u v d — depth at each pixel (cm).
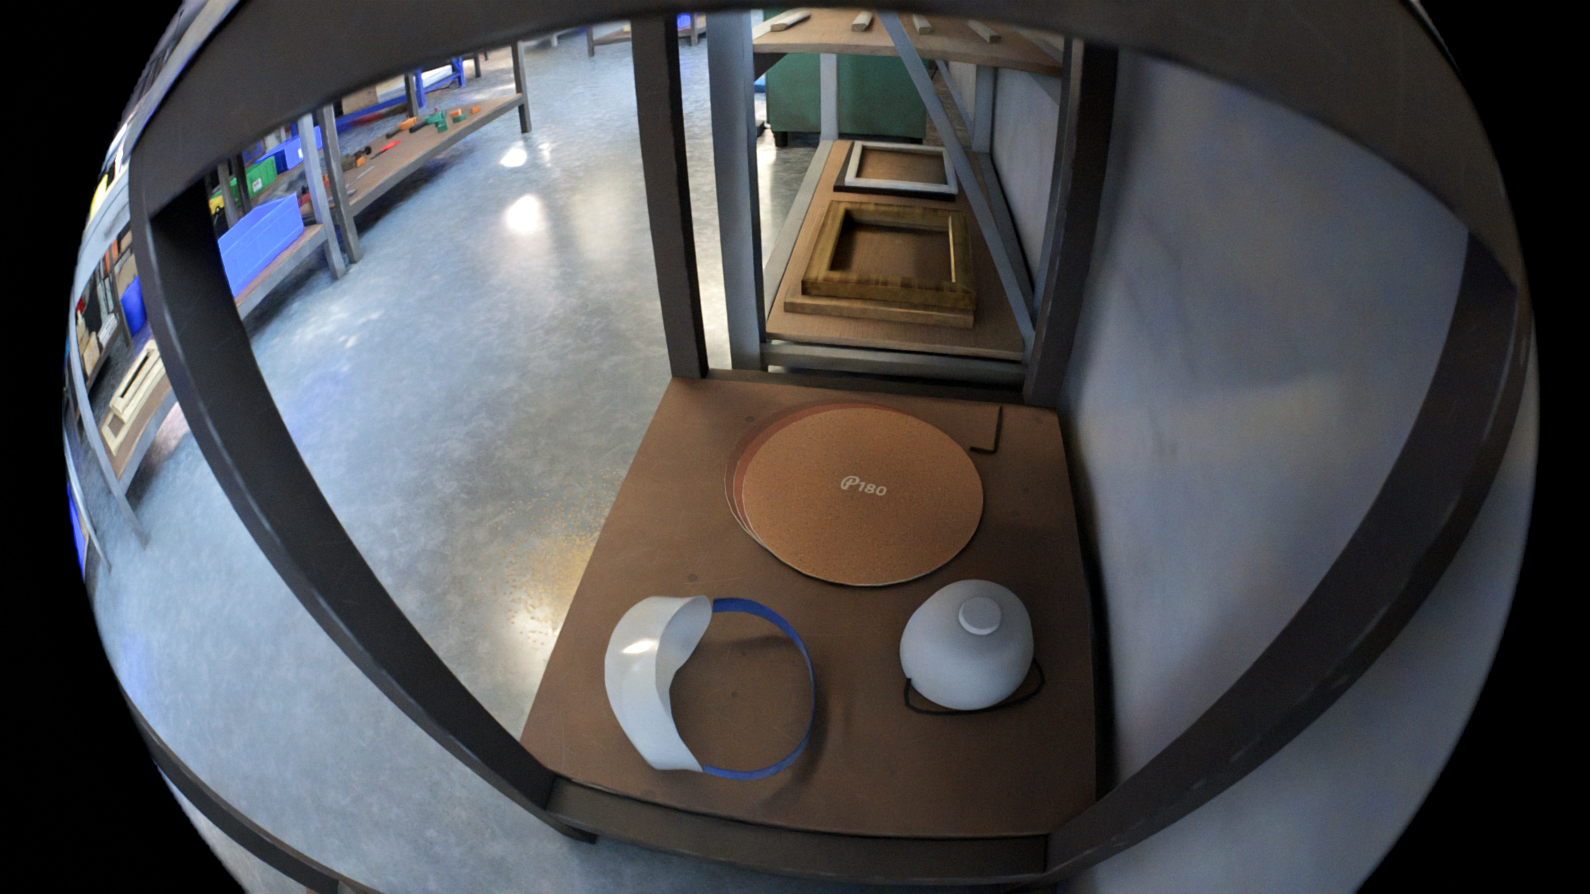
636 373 112.5
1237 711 20.3
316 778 48.9
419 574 78.1
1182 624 39.6
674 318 79.4
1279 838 16.9
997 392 83.3
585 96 301.4
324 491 89.4
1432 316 14.2
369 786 51.0
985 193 138.6
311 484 21.8
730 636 56.0
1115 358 63.7
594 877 48.5
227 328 15.7
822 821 42.2
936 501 67.0
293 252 131.2
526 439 99.9
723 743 47.8
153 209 8.8
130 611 52.0
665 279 76.0
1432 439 10.4
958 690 48.5
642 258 146.0
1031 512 66.1
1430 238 13.5
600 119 255.0
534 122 267.6
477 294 138.1
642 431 101.1
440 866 45.2
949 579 60.2
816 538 63.7
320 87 7.0
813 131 200.4
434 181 215.2
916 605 58.1
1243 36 5.1
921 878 38.4
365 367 117.8
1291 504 27.4
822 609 58.2
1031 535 63.7
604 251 150.1
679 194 69.0
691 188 179.0
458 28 6.6
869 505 66.8
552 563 81.2
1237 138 33.2
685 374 84.7
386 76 7.1
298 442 99.1
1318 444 25.1
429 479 92.6
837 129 170.3
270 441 18.9
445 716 31.2
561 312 129.3
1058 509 66.2
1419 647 12.0
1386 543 12.5
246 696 54.4
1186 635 38.4
